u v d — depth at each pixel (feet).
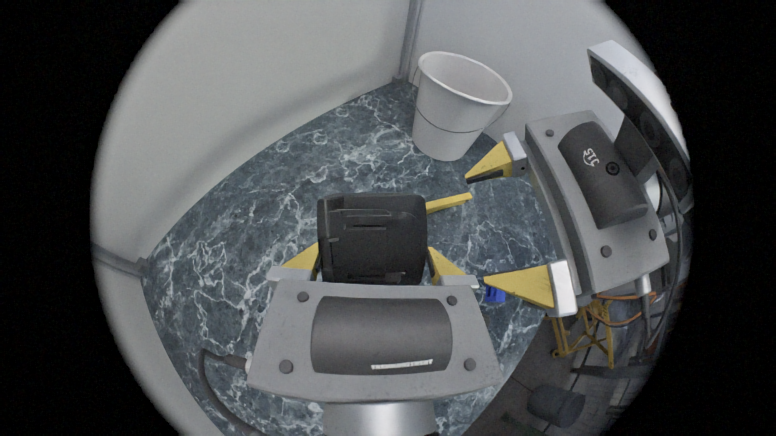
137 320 0.727
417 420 0.179
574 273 0.255
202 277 1.276
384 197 0.486
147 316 0.906
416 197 0.493
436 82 1.269
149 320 0.905
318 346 0.209
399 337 0.230
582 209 0.248
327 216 0.421
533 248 1.791
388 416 0.174
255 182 1.698
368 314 0.248
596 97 1.083
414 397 0.205
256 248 1.463
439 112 1.514
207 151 1.327
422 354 0.225
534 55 1.294
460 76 1.779
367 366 0.215
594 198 0.226
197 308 1.162
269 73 1.306
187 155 1.167
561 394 2.479
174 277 1.202
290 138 1.956
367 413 0.176
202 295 1.217
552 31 0.977
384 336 0.228
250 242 1.474
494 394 1.201
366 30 1.611
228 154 1.544
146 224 1.050
